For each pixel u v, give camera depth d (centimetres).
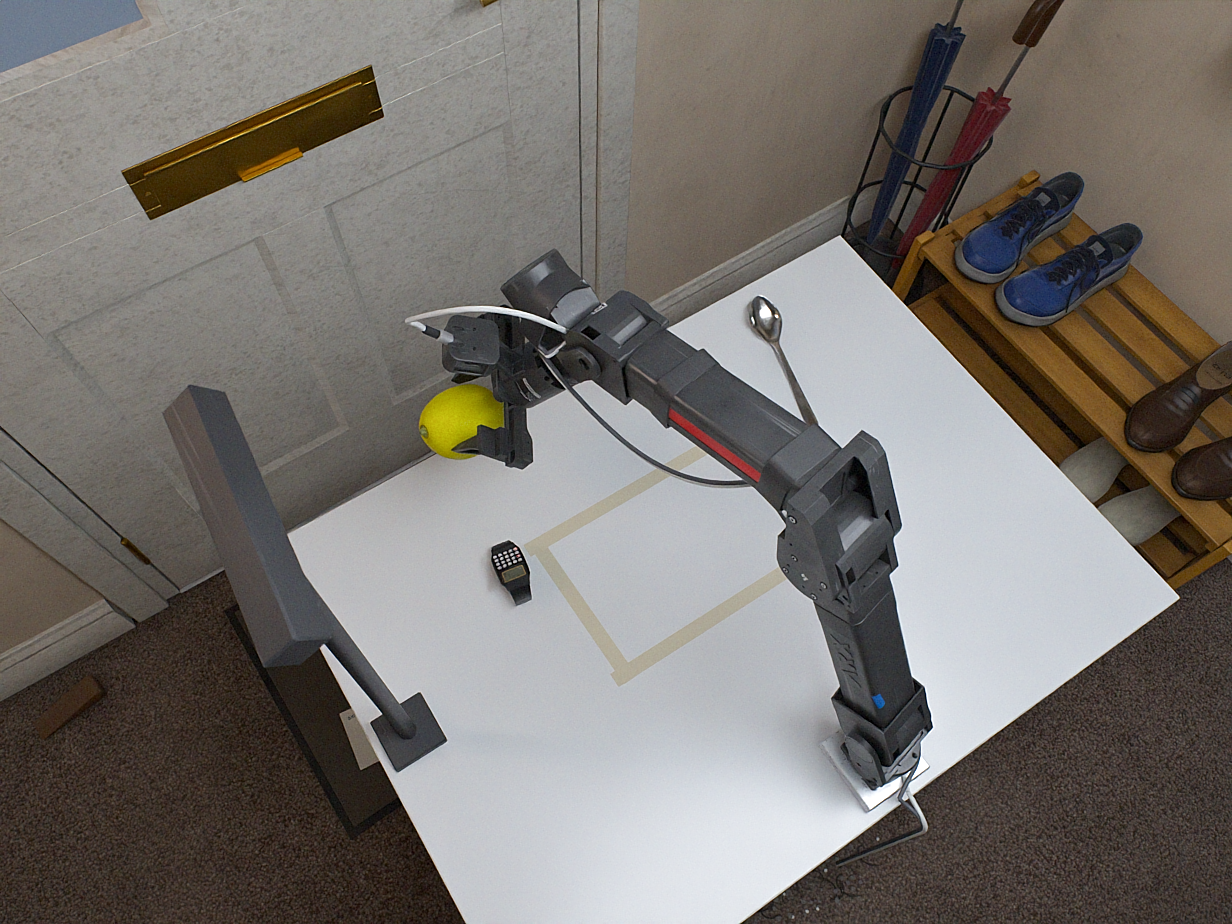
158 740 180.3
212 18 106.3
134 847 172.4
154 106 110.2
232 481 54.4
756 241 216.3
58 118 105.1
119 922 167.2
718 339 129.5
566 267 88.9
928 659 111.2
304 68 117.4
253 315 145.0
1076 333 176.2
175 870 170.9
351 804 175.6
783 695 109.1
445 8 122.2
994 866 173.6
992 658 111.4
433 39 124.8
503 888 100.0
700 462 121.5
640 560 115.7
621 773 105.1
